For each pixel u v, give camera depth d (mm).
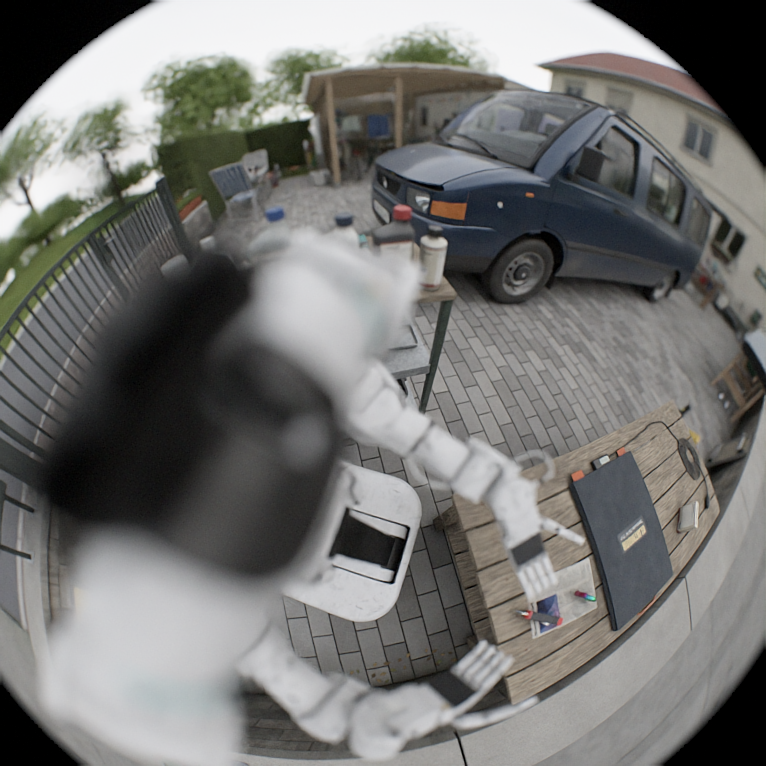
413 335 1084
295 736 406
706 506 502
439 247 579
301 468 118
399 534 816
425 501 1216
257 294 86
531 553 431
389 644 872
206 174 3156
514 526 402
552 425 1394
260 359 112
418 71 2218
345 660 832
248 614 91
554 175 1007
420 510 847
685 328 2052
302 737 403
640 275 1777
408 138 6141
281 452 109
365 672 799
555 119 2757
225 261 72
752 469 486
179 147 2146
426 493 1236
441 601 970
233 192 2873
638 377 1574
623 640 381
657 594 413
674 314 2203
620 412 1412
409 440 470
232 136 4170
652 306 2221
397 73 2508
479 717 195
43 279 659
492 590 544
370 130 3295
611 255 1540
